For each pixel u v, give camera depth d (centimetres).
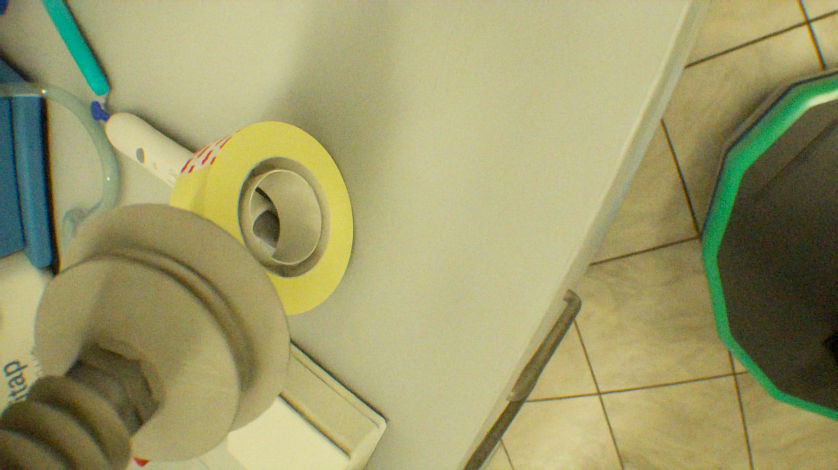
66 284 6.4
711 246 69.6
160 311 6.5
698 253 93.8
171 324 6.5
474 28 12.7
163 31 19.4
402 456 19.2
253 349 7.9
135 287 6.4
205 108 19.2
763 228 64.6
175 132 20.8
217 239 7.6
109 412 5.3
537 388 123.1
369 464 20.5
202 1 17.7
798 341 65.4
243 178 13.2
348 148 16.0
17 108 26.3
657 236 97.5
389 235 16.2
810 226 60.8
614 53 11.1
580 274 85.0
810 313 63.5
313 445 17.6
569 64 11.8
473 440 17.1
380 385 18.5
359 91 15.2
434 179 14.7
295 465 18.7
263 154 13.8
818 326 63.3
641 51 10.8
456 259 15.1
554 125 12.4
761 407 94.1
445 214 14.9
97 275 6.4
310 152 15.3
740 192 65.1
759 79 78.8
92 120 24.9
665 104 74.3
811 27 71.2
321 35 15.3
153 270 6.5
